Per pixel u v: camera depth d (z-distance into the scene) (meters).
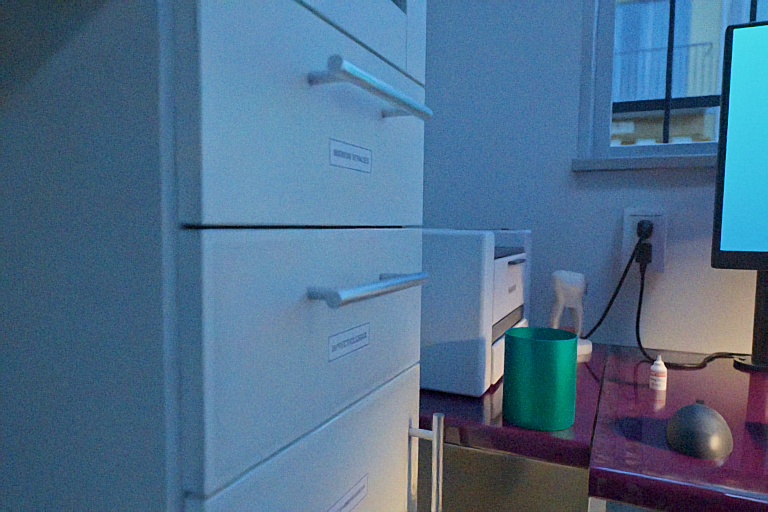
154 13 0.278
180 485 0.304
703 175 0.959
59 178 0.316
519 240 0.948
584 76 1.030
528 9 1.064
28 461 0.346
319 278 0.397
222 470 0.309
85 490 0.324
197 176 0.285
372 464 0.498
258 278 0.331
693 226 0.971
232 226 0.681
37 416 0.339
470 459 1.150
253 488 0.336
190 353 0.295
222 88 0.295
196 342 0.293
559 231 1.067
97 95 0.299
